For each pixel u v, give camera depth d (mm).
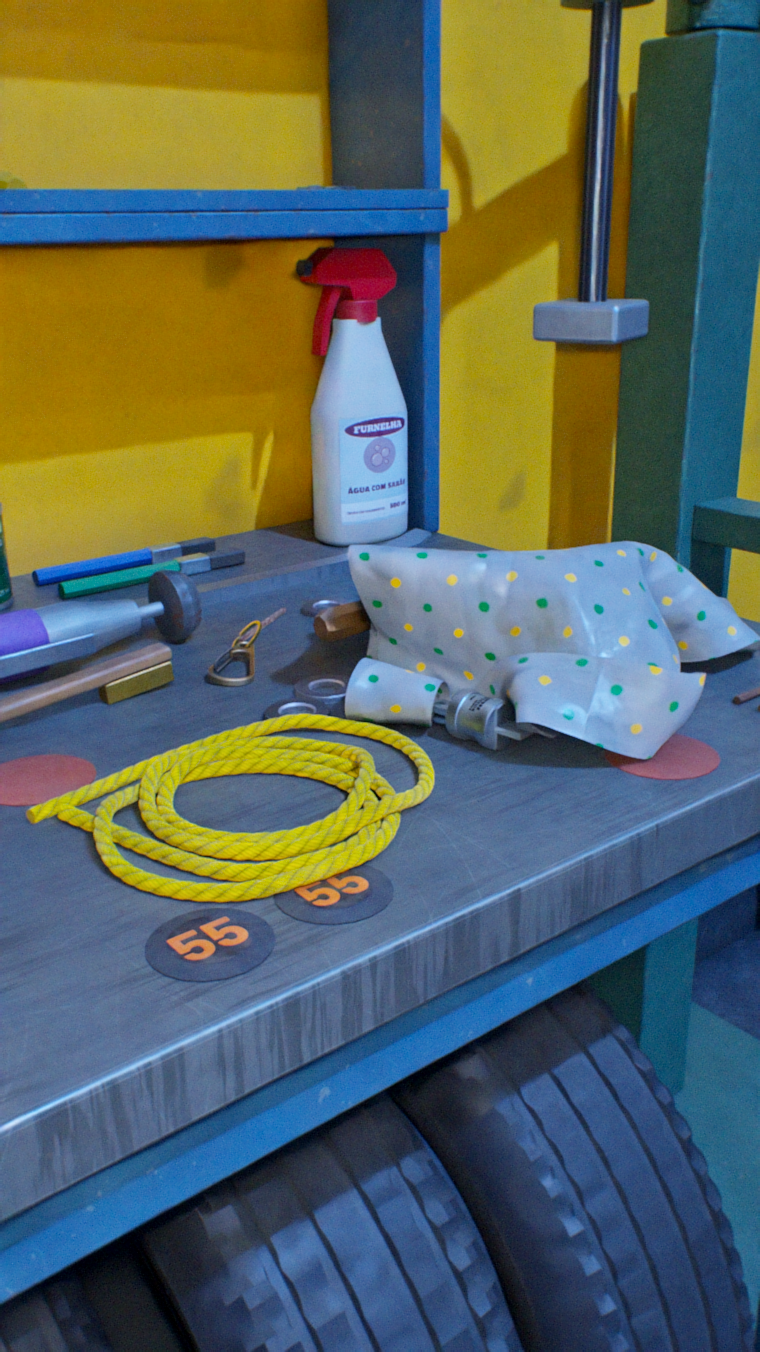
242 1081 480
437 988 540
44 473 1052
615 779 658
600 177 1024
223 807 634
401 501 1139
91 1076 438
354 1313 755
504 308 1331
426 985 534
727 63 1157
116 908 543
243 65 1066
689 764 669
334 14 1089
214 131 1065
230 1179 782
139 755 696
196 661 841
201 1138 509
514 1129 866
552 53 1276
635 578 727
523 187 1301
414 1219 802
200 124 1055
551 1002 948
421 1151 837
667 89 1197
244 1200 771
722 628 788
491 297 1315
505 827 609
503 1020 619
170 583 857
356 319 1069
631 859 607
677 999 1575
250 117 1083
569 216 1354
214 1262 744
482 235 1284
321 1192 786
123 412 1083
